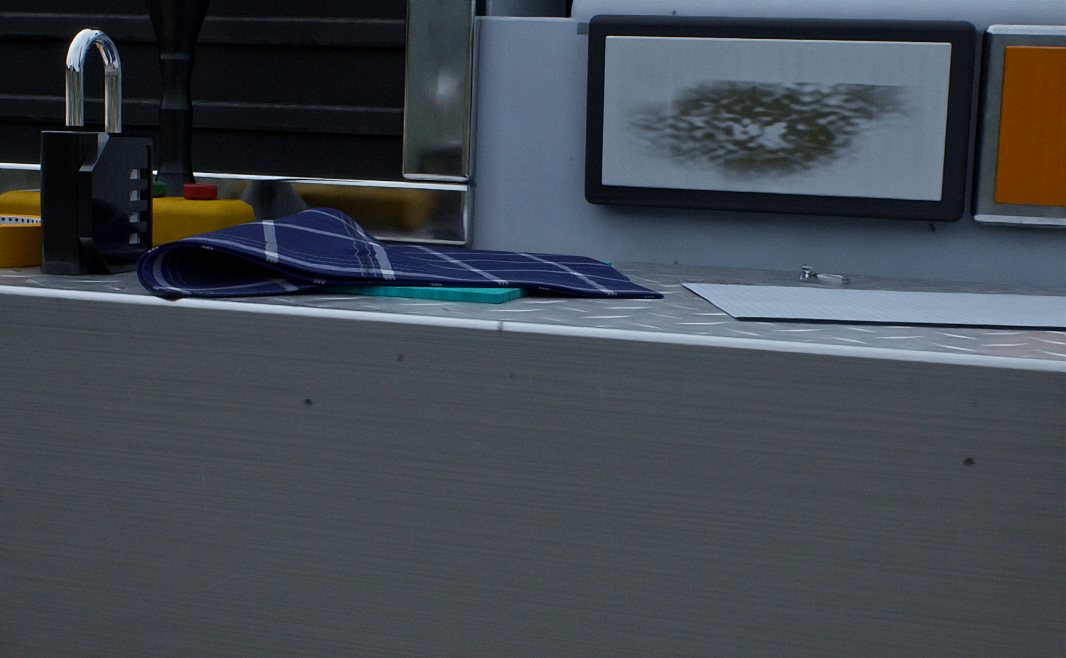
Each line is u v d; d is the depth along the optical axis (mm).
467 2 926
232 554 626
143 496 635
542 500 588
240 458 621
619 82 887
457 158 938
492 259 798
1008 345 580
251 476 620
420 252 833
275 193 973
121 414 634
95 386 636
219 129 991
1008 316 678
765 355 559
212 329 618
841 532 558
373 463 605
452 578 601
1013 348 571
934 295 765
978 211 856
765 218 903
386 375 600
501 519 593
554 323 585
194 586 632
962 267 876
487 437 591
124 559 640
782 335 584
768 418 561
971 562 547
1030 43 839
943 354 544
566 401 581
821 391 555
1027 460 538
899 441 549
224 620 630
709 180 882
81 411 639
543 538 589
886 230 885
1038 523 539
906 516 551
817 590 563
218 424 622
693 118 879
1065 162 838
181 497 630
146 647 642
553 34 926
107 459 637
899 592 555
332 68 970
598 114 896
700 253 915
